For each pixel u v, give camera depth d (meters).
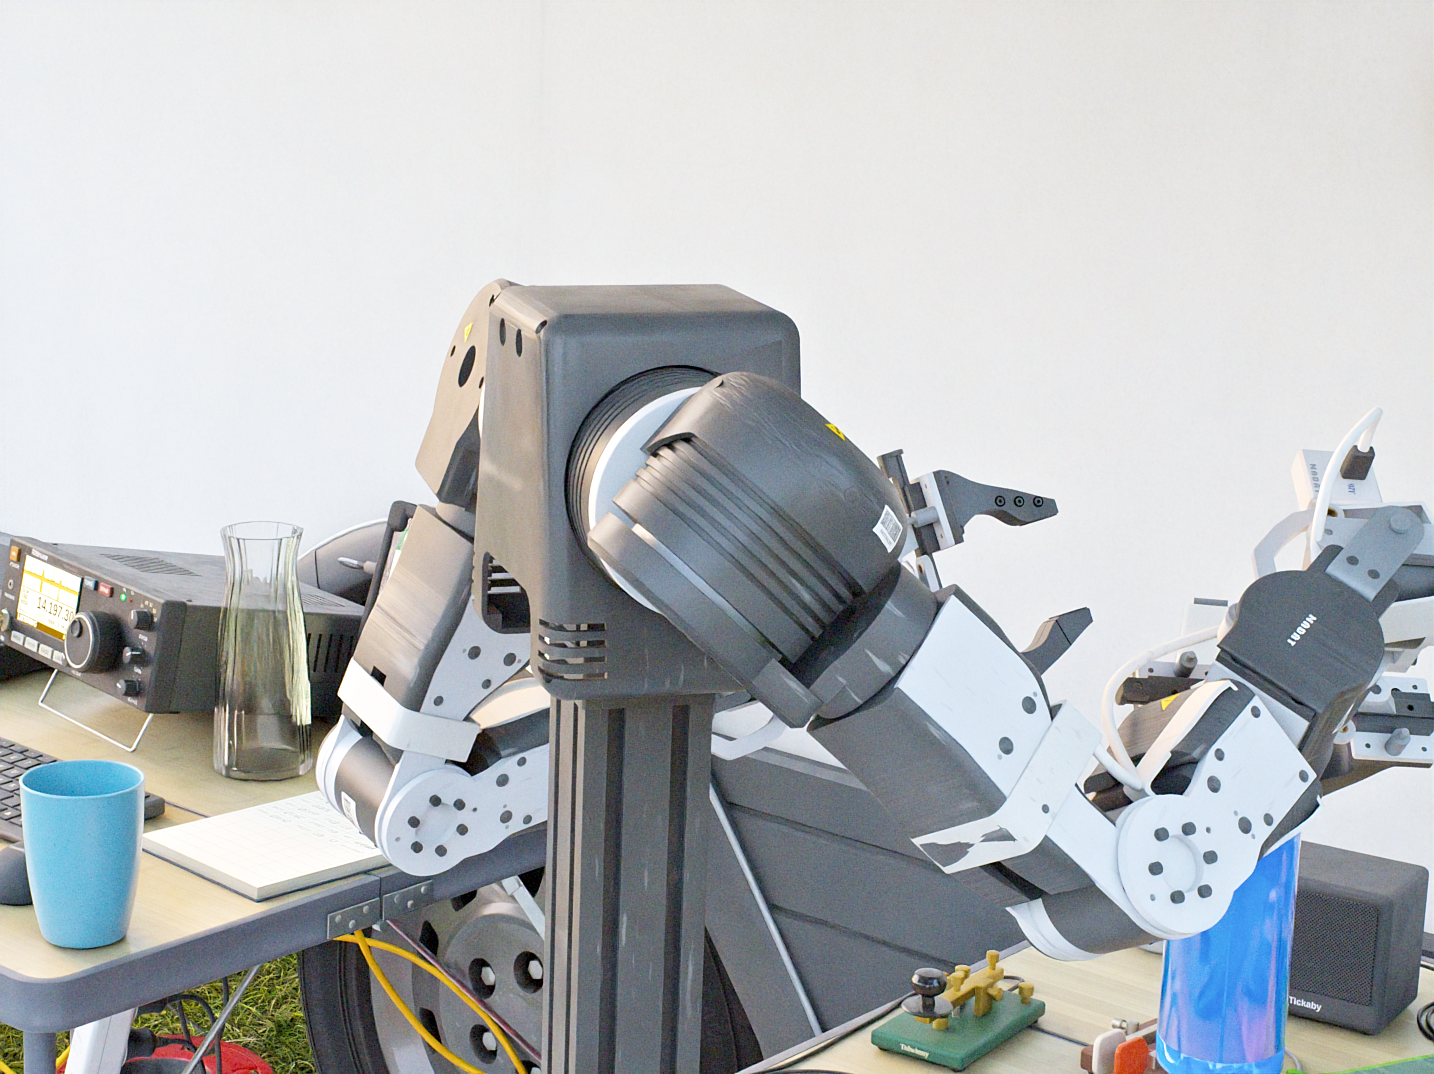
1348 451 1.311
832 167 2.354
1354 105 2.045
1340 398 2.088
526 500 1.243
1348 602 1.255
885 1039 1.850
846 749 1.165
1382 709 1.416
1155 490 2.201
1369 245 2.055
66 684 2.601
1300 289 2.095
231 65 2.809
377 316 2.730
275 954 2.067
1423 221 2.025
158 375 2.954
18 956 1.962
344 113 2.717
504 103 2.581
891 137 2.311
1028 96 2.221
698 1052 1.335
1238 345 2.136
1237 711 1.207
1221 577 2.175
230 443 2.897
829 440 1.105
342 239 2.745
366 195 2.714
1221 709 1.205
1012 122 2.234
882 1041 1.851
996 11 2.228
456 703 1.429
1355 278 2.066
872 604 1.150
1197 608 2.025
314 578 2.792
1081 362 2.227
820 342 2.390
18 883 2.050
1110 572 2.239
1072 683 2.278
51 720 2.492
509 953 2.849
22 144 3.041
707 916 2.524
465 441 1.390
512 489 1.267
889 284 2.335
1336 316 2.080
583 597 1.221
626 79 2.483
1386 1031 1.919
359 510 2.788
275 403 2.843
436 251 2.665
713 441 1.109
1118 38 2.162
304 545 2.848
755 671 1.120
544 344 1.216
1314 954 1.912
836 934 2.451
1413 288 2.038
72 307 3.029
